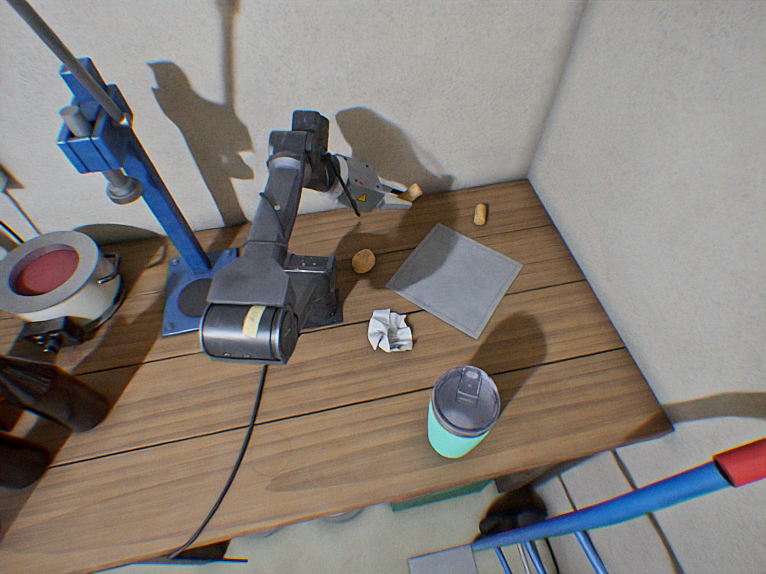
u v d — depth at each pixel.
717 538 0.640
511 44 0.751
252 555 1.314
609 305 0.801
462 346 0.776
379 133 0.847
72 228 0.883
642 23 0.610
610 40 0.678
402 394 0.727
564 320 0.804
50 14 0.580
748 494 0.573
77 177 0.789
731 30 0.487
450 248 0.905
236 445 0.681
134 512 0.629
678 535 0.724
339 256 0.900
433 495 1.240
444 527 1.349
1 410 0.720
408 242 0.919
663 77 0.591
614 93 0.690
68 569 0.590
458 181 1.003
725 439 0.594
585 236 0.838
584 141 0.789
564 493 1.137
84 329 0.788
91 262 0.762
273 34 0.658
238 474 0.657
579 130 0.798
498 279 0.857
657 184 0.635
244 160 0.834
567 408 0.708
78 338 0.761
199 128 0.760
